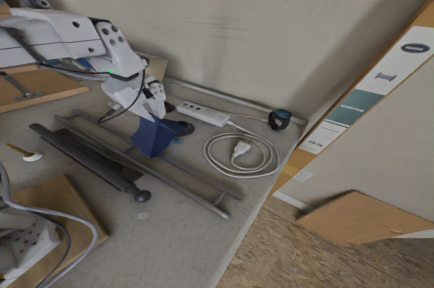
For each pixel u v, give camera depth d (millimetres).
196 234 206
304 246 776
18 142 305
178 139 333
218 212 222
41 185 231
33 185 241
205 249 194
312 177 667
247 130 377
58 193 224
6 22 110
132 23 539
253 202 246
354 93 274
